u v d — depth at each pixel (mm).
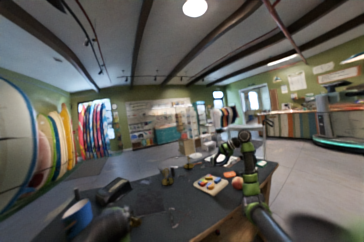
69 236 366
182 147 3550
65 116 2786
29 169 1614
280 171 1537
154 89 5669
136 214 464
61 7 860
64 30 1292
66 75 2393
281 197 1041
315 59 3119
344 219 868
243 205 372
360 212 929
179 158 1457
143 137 5186
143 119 5330
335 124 1997
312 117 2237
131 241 325
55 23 1220
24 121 1643
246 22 1689
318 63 3083
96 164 3215
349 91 1706
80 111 3678
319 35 2232
